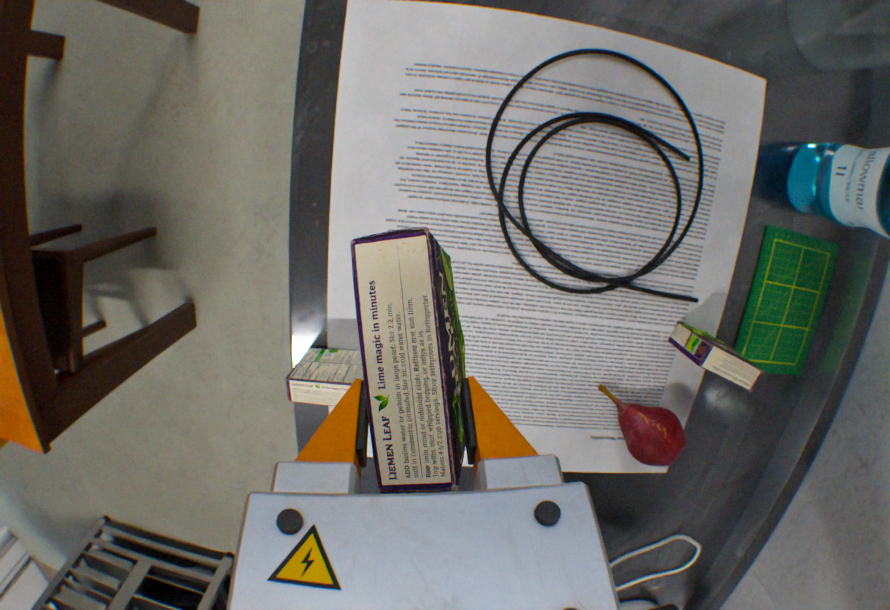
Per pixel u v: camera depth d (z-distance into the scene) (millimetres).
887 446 349
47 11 954
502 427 133
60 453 1649
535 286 437
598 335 455
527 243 422
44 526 1895
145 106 1129
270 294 1359
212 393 1493
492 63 362
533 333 455
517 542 89
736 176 392
